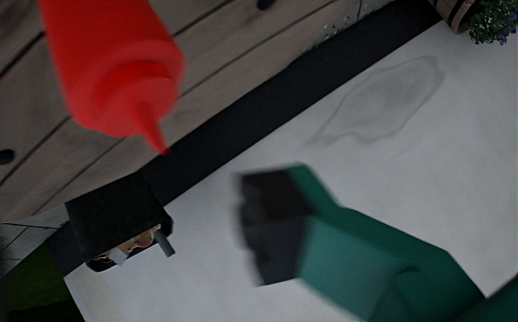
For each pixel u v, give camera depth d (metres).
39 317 3.490
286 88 1.839
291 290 1.621
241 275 1.670
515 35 1.730
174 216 1.780
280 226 0.056
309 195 0.061
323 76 1.827
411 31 1.819
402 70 1.784
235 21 0.388
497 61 1.713
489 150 1.618
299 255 0.062
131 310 1.698
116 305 1.714
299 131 1.787
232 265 1.686
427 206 1.613
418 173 1.656
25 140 0.322
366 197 1.670
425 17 1.828
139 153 0.529
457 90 1.715
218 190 1.778
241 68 0.495
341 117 1.773
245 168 1.784
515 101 1.646
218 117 1.855
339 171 1.716
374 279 0.052
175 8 0.312
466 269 1.507
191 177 1.804
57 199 0.476
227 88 0.524
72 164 0.429
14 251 1.679
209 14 0.354
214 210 1.759
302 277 0.064
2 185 0.351
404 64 1.789
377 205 1.653
